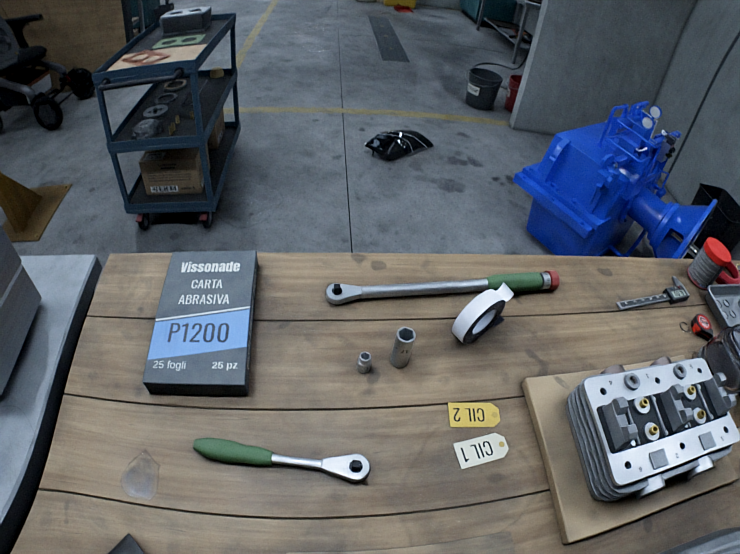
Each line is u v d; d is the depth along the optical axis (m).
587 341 0.638
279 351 0.569
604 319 0.675
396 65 3.803
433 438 0.508
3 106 2.568
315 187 2.310
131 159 2.361
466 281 0.667
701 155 2.495
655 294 0.734
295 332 0.594
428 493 0.457
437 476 0.473
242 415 0.498
